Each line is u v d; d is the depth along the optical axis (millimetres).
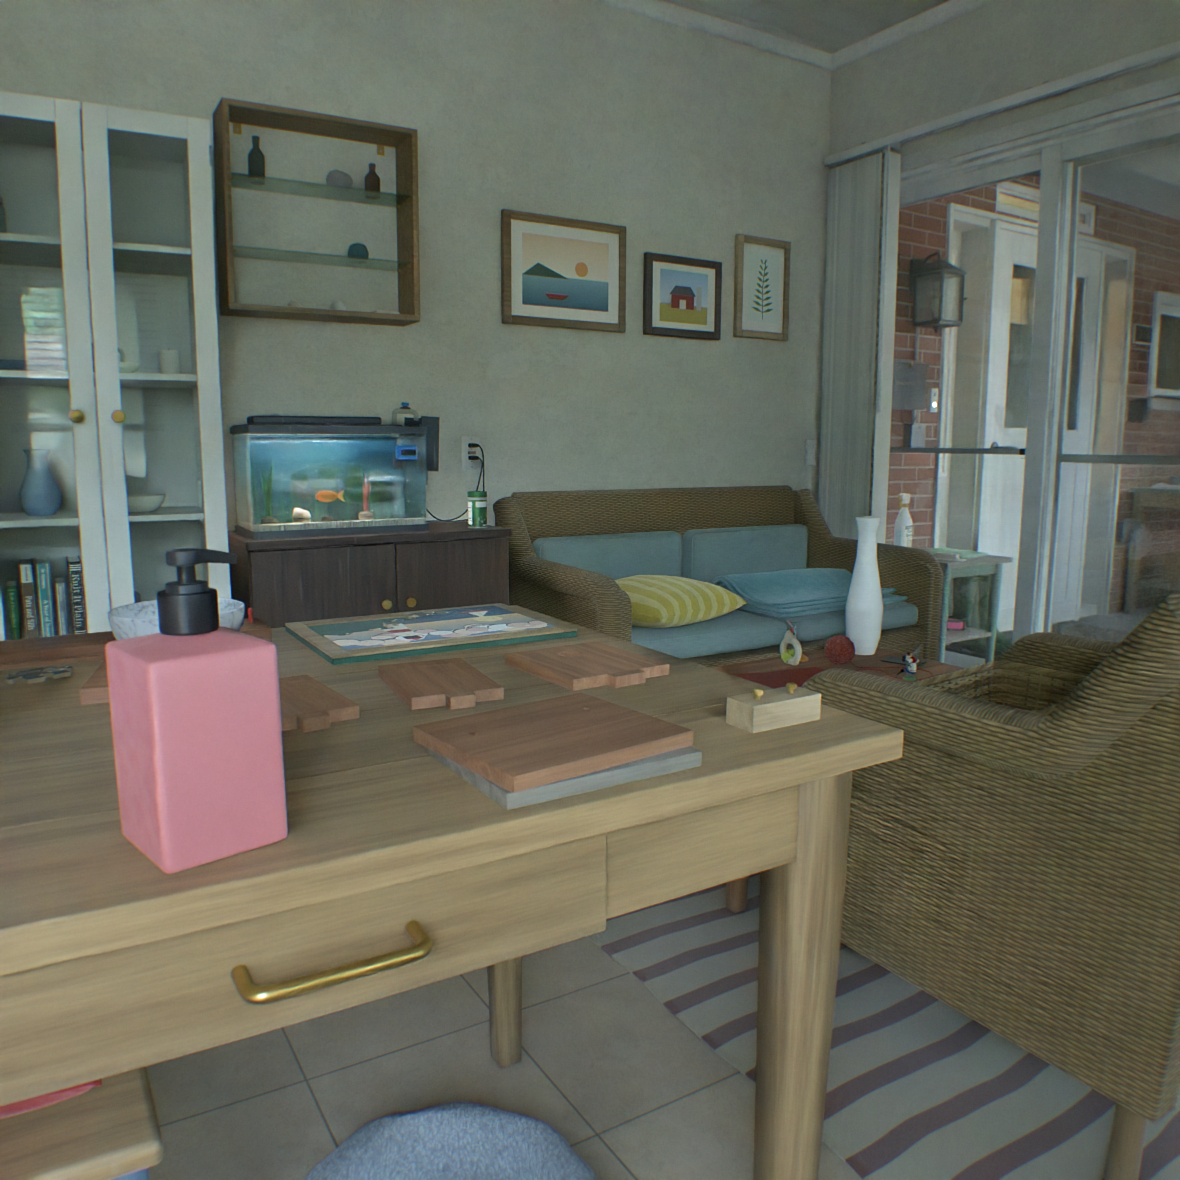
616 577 3334
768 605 3109
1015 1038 1284
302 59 2724
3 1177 639
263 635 1148
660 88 3379
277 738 559
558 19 3132
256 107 2542
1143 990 1119
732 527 3635
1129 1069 1139
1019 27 3057
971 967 1342
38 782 665
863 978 1692
